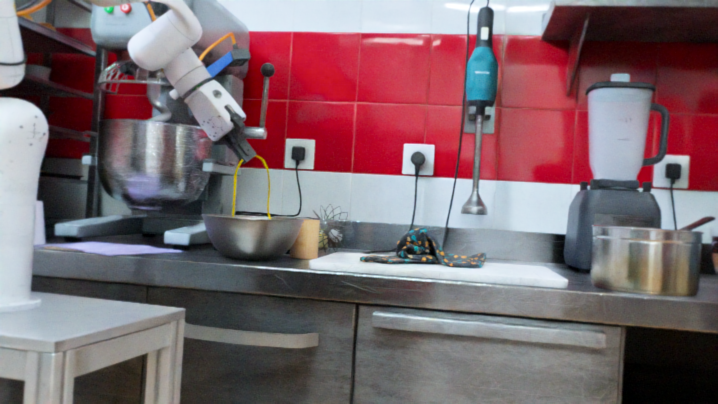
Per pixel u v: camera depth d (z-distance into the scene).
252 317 1.207
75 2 1.832
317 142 1.892
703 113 1.724
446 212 1.827
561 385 1.115
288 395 1.192
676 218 1.729
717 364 1.688
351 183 1.874
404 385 1.159
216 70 1.388
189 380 1.224
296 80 1.906
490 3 1.820
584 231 1.485
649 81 1.747
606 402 1.103
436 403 1.149
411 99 1.850
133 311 1.026
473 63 1.730
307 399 1.187
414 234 1.270
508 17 1.810
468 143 1.821
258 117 1.922
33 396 0.800
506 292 1.114
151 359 1.053
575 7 1.504
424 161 1.806
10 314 0.941
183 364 1.227
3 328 0.846
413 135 1.847
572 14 1.556
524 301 1.109
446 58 1.836
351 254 1.419
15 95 2.053
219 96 1.347
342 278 1.160
